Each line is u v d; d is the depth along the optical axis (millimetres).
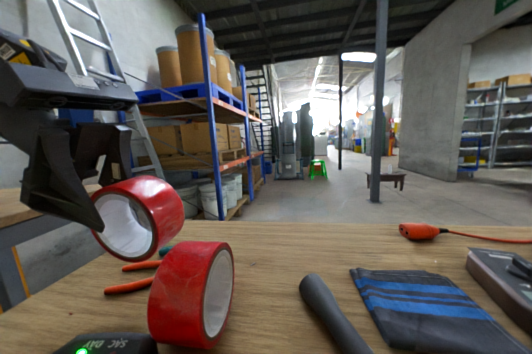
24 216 323
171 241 444
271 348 203
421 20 4273
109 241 252
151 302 180
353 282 287
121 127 270
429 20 4302
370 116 10440
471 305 233
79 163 251
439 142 3984
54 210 229
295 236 433
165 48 2297
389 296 253
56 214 226
